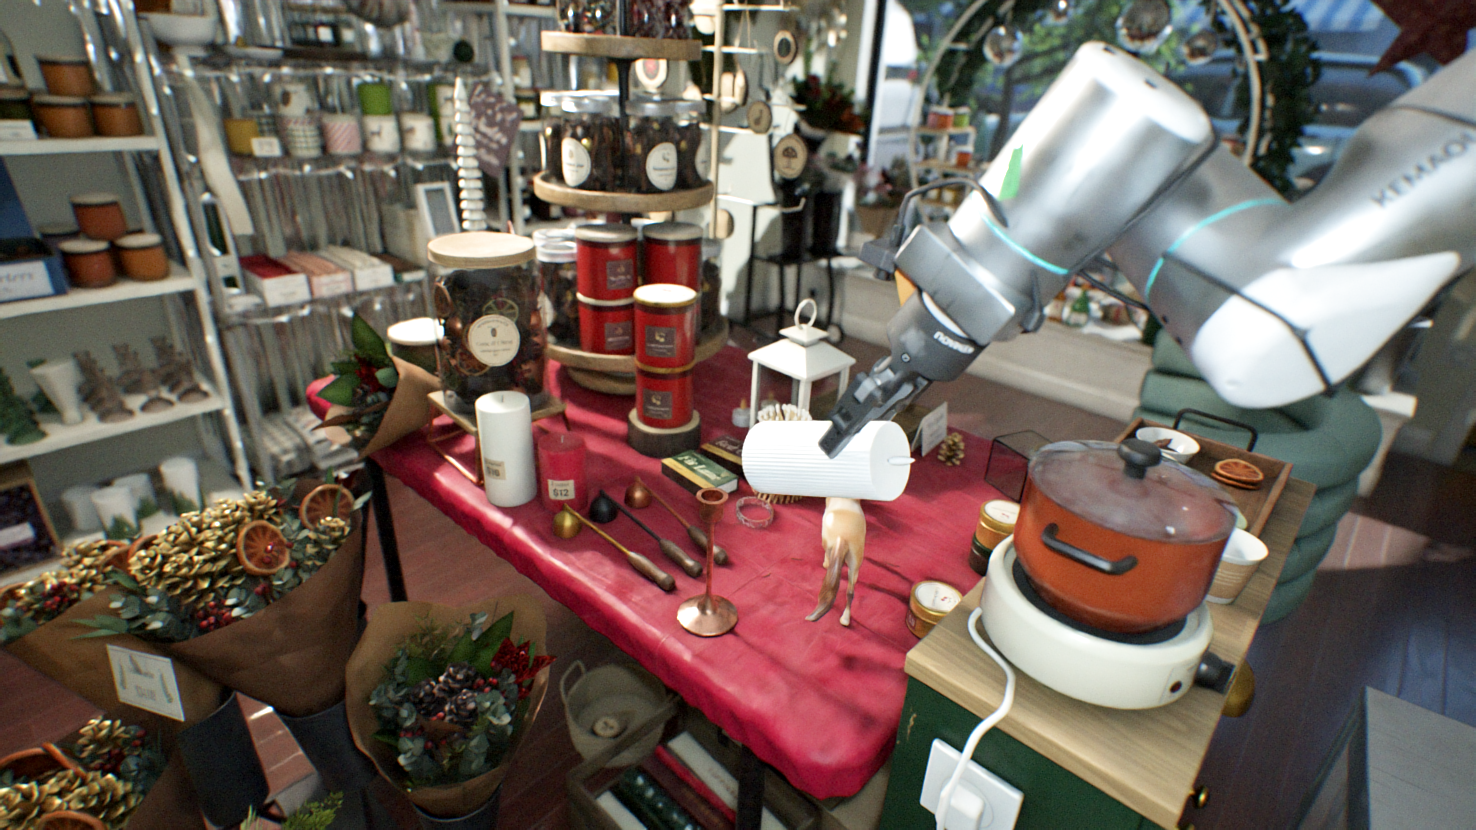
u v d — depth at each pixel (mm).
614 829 1254
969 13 3235
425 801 950
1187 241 493
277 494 1156
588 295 1275
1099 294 3476
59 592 1080
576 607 945
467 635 981
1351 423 1414
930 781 710
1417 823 690
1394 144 427
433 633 1020
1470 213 412
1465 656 1998
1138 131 464
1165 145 469
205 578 967
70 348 2097
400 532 2246
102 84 1906
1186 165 519
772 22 3671
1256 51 2872
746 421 1326
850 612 907
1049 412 3233
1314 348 451
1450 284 504
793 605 913
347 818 1418
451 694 974
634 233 1254
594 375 1439
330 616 1020
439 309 1072
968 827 662
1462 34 2559
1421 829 685
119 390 2051
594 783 1526
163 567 968
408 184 2625
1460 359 2837
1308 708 1805
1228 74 6670
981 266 543
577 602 940
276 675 1016
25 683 1693
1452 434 2930
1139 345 3060
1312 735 1733
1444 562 2377
